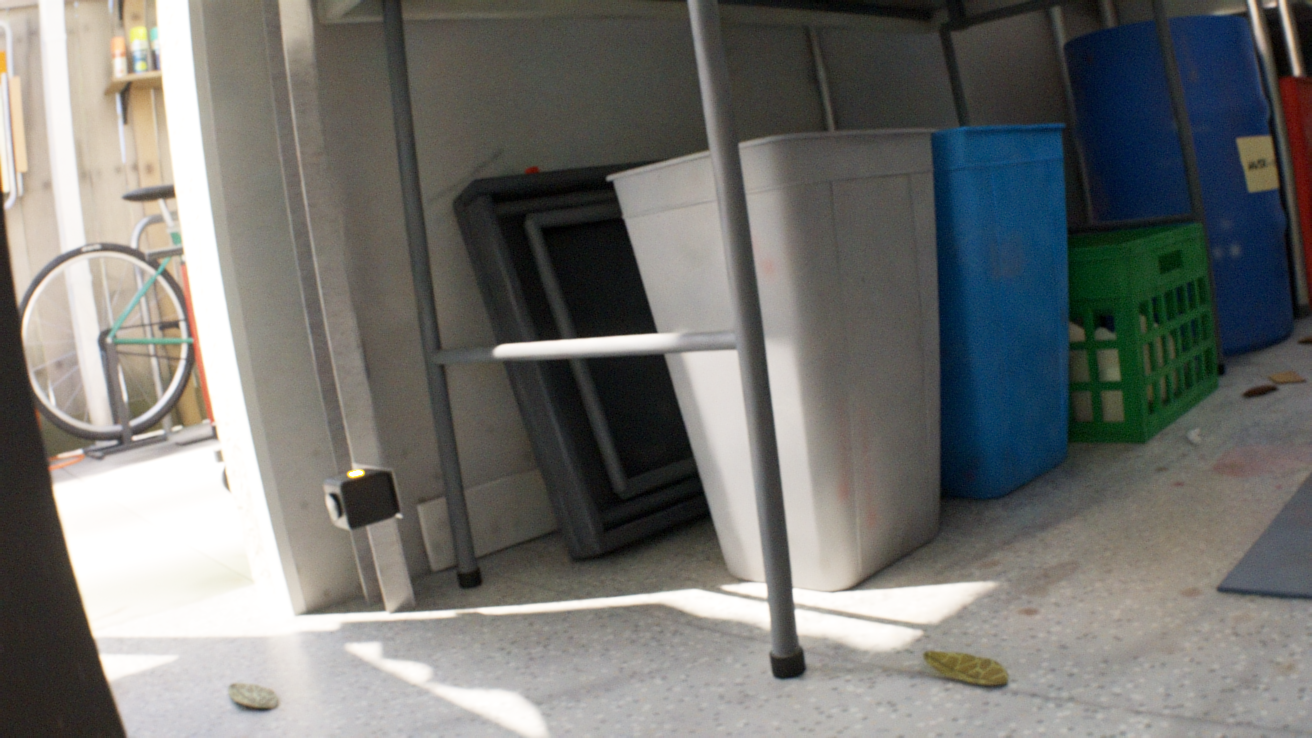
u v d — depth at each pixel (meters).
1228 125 1.607
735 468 0.992
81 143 3.390
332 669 0.940
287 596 1.124
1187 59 1.602
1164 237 1.302
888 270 0.958
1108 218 1.797
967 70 2.058
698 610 0.968
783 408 0.926
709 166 0.908
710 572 1.078
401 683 0.886
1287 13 2.022
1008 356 1.120
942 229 1.087
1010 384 1.127
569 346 0.933
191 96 1.075
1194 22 1.589
